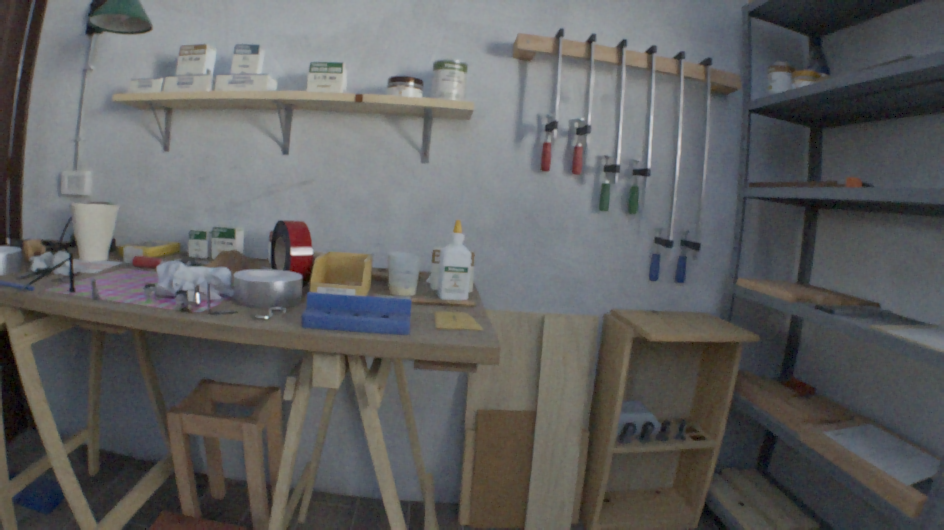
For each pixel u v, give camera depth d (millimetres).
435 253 1125
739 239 1408
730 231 1500
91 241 1009
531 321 1475
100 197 1332
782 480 1429
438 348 718
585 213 1460
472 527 1403
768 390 1290
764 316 1549
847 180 978
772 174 1491
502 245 1451
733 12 1417
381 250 1425
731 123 1461
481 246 1447
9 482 803
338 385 741
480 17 1370
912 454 793
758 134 1472
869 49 1130
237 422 1117
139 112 1314
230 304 806
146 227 1358
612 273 1486
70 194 1287
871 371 1115
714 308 1528
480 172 1423
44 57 1246
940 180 899
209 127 1342
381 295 969
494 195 1433
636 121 1437
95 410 1246
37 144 1282
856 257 1230
